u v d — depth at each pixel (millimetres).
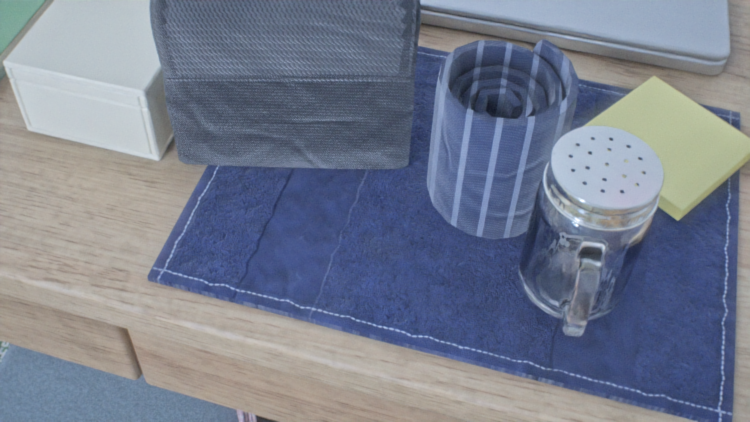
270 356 431
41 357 747
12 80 484
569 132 393
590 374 414
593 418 404
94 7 506
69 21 497
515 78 446
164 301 441
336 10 413
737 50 574
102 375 738
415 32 421
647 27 558
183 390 518
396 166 489
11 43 551
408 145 480
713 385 411
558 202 380
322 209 475
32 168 496
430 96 533
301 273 448
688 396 407
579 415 405
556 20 561
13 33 546
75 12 503
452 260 455
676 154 493
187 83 445
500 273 451
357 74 438
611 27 557
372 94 449
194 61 433
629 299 442
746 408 408
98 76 468
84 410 717
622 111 515
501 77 449
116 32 492
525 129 403
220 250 457
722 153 495
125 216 475
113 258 457
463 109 409
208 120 464
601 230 374
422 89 537
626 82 551
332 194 482
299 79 439
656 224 473
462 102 437
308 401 483
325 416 490
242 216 471
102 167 497
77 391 728
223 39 421
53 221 472
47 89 481
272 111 457
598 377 413
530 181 431
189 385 511
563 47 567
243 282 444
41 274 450
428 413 455
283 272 449
